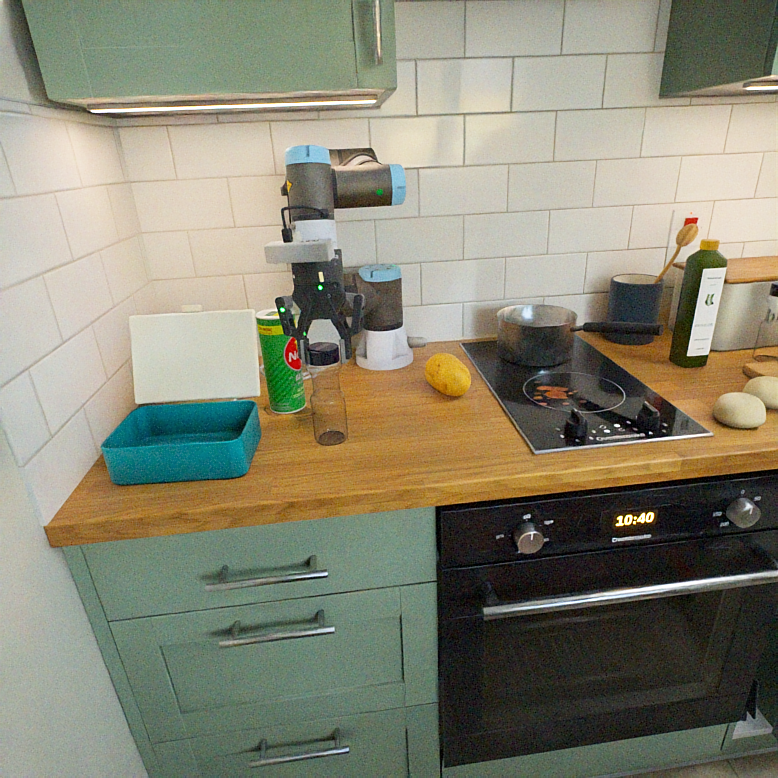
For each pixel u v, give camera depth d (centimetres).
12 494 63.9
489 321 129.3
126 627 79.5
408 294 124.1
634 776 122.2
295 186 73.0
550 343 107.8
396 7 101.5
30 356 68.4
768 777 120.9
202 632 81.8
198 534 74.5
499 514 76.9
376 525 77.7
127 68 74.3
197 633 81.7
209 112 105.0
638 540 82.2
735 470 79.3
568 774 108.7
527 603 77.2
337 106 104.3
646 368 108.4
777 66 84.6
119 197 101.4
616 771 121.7
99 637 79.9
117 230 99.1
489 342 125.0
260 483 75.7
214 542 75.4
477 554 79.4
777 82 92.5
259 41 75.6
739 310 111.4
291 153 72.1
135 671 83.2
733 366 107.5
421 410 95.0
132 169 106.9
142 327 86.0
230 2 73.4
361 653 88.8
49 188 76.5
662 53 110.3
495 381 103.9
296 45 75.6
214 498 72.8
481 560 79.9
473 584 81.7
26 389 66.9
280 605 81.5
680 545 83.8
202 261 115.6
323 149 72.7
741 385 99.1
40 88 78.1
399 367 113.7
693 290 101.9
